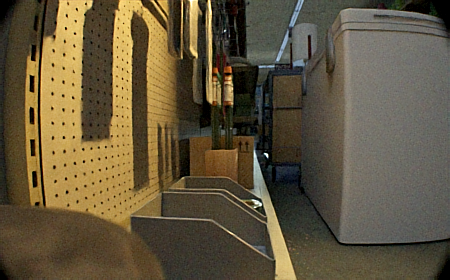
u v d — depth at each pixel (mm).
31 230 120
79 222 138
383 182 724
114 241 115
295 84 1621
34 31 307
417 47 675
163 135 865
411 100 692
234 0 1194
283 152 1696
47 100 342
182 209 494
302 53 1755
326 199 960
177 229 343
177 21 508
